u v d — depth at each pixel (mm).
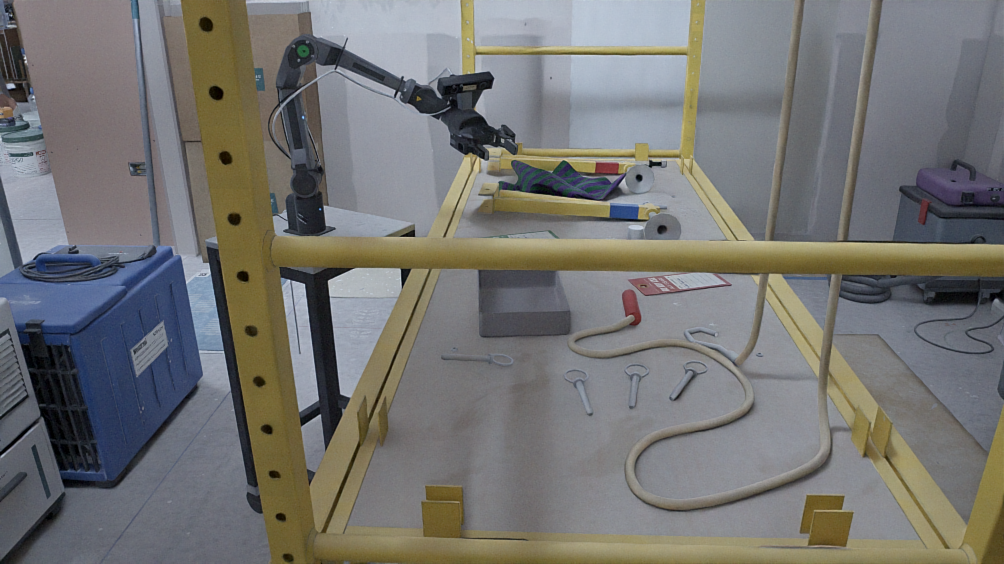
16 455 1768
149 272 2262
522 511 830
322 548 748
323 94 3571
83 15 3484
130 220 3875
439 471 899
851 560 721
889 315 3088
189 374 2465
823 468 895
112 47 3536
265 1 3419
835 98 3446
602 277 1469
